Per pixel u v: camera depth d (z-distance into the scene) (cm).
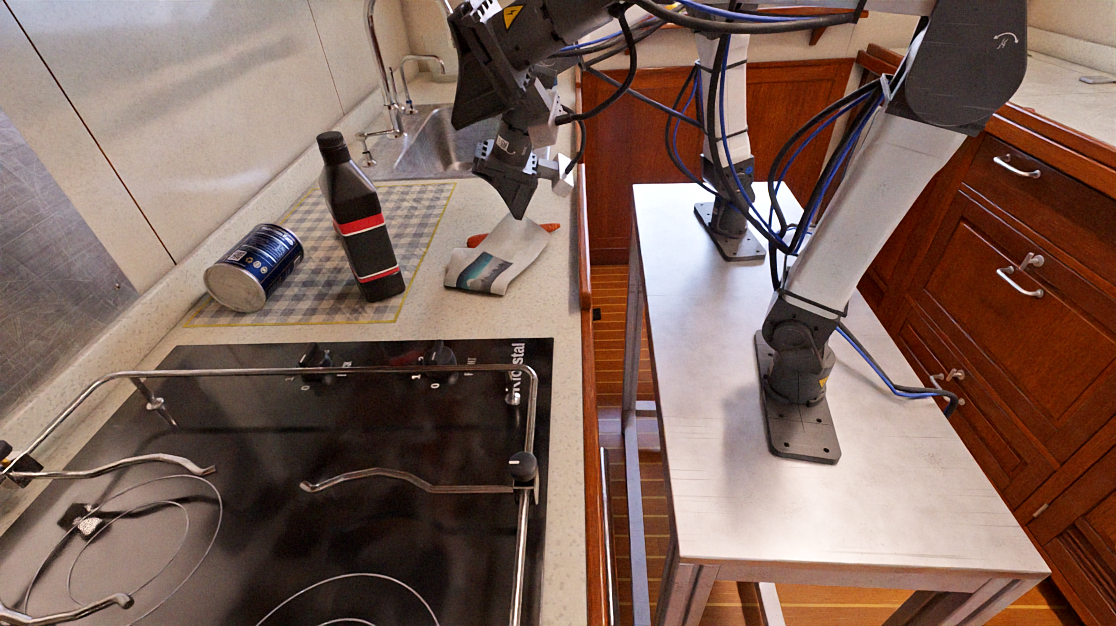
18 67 52.9
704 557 45.3
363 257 66.9
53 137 56.3
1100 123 111.3
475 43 46.7
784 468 51.8
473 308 70.2
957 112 33.7
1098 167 95.4
